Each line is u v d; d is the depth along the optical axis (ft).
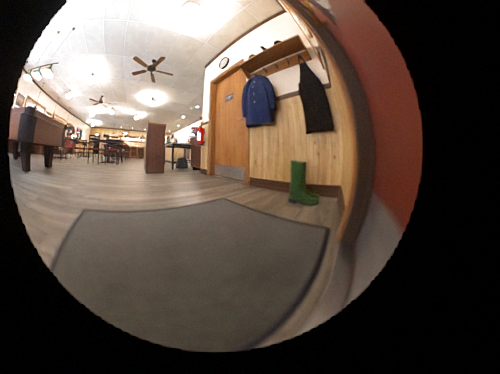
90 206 1.505
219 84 8.173
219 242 1.428
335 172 2.417
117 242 0.937
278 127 4.280
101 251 0.612
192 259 1.029
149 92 13.754
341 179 2.201
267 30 4.240
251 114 4.789
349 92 0.833
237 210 2.611
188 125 31.726
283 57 3.816
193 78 11.621
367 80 0.420
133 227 1.448
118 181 4.093
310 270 0.521
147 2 2.438
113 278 0.339
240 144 6.301
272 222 1.889
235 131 6.657
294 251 0.959
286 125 4.001
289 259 0.843
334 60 0.900
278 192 3.824
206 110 8.722
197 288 0.575
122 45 5.192
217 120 8.089
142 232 1.392
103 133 30.120
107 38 3.796
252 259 1.008
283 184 3.879
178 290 0.511
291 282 0.475
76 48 2.554
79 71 5.197
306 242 1.048
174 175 7.272
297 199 2.601
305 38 2.739
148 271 0.666
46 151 1.773
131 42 5.268
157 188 4.117
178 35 5.788
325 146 2.782
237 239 1.490
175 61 8.666
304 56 2.998
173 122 29.566
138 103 16.698
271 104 4.142
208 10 3.889
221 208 2.748
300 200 2.525
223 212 2.519
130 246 0.976
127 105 16.793
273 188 4.196
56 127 2.232
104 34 3.283
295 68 3.485
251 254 1.108
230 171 6.764
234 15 4.200
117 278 0.370
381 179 0.332
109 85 9.926
